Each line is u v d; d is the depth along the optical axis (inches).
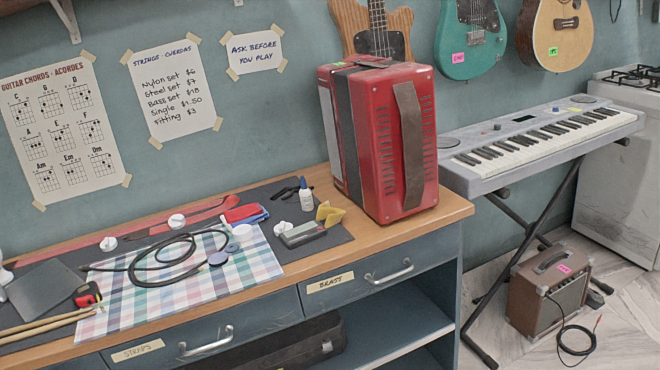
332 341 44.86
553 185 79.09
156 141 46.95
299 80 51.21
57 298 34.59
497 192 46.47
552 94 69.88
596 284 66.39
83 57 40.48
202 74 46.34
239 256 37.82
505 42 55.76
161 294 33.96
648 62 79.60
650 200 62.39
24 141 40.75
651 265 64.79
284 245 38.52
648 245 64.66
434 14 55.08
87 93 41.97
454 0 50.22
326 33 50.32
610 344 55.03
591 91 68.29
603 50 71.77
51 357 28.55
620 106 57.57
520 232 79.94
